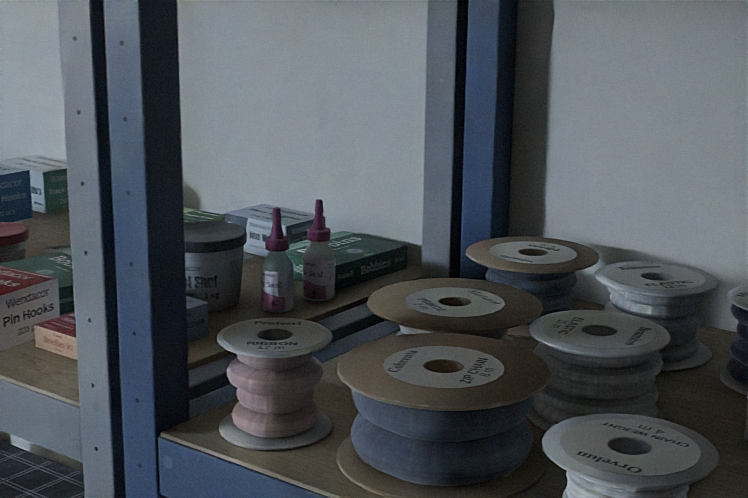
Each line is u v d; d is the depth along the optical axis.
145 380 0.844
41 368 0.970
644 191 1.112
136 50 0.782
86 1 0.802
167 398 0.852
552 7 1.131
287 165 1.372
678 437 0.711
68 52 0.823
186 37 1.428
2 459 1.653
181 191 0.830
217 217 1.381
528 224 1.194
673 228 1.102
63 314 1.106
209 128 1.435
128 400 0.860
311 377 0.829
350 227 1.334
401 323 0.915
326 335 0.840
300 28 1.320
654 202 1.108
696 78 1.060
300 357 0.825
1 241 1.199
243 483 0.805
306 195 1.363
